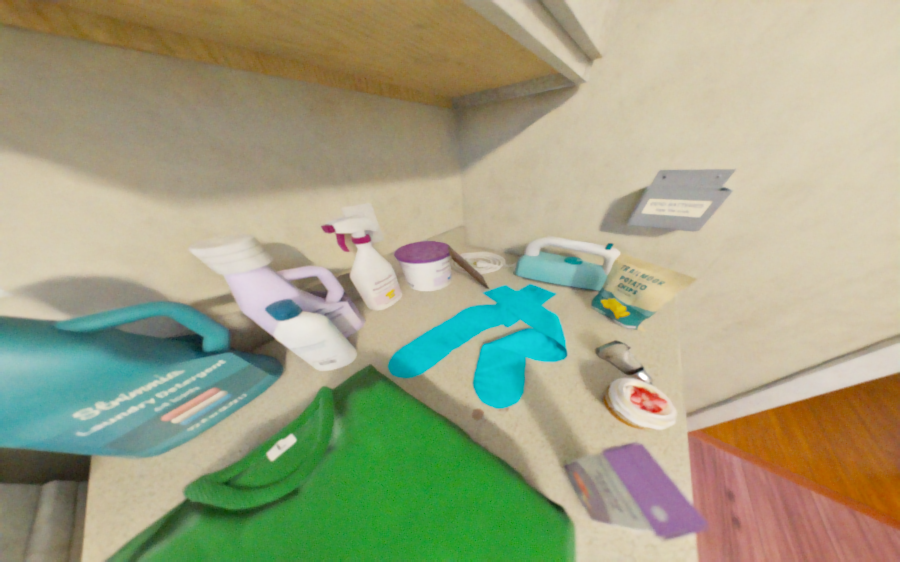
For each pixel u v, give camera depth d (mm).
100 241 243
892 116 270
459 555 154
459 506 174
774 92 303
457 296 521
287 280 317
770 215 375
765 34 282
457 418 276
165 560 157
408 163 504
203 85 252
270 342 412
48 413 176
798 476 763
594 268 489
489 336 400
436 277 518
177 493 224
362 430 230
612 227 522
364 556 157
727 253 436
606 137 428
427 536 163
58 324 188
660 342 369
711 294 496
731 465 800
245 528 171
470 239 811
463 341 389
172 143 252
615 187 470
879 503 701
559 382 313
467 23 230
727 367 580
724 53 305
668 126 375
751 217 388
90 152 218
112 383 197
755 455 823
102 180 229
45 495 224
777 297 436
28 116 191
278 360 372
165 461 249
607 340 379
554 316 425
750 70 303
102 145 221
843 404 967
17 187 199
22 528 197
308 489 191
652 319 420
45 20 178
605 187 480
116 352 198
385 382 276
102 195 233
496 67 347
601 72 379
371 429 230
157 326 304
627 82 370
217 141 277
